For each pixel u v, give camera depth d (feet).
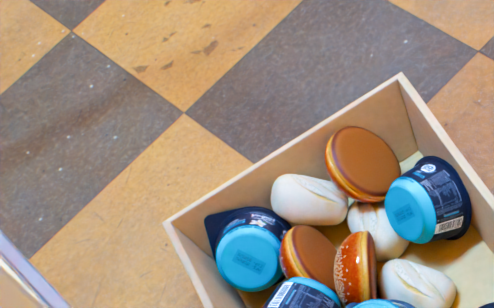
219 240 5.230
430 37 5.954
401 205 5.103
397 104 5.419
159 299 5.583
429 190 5.041
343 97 5.908
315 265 5.116
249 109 6.038
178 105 6.188
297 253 5.078
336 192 5.337
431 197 5.034
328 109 5.895
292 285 4.971
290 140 5.860
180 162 5.983
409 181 5.068
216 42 6.347
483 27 5.892
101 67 6.491
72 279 5.788
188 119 6.118
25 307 2.036
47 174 6.192
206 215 5.340
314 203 5.271
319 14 6.245
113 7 6.713
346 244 5.039
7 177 6.260
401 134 5.514
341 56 6.052
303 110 5.936
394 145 5.530
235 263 5.195
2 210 6.148
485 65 5.766
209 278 5.210
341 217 5.341
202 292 5.039
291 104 5.978
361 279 4.961
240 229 5.188
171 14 6.554
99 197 6.012
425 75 5.837
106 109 6.316
